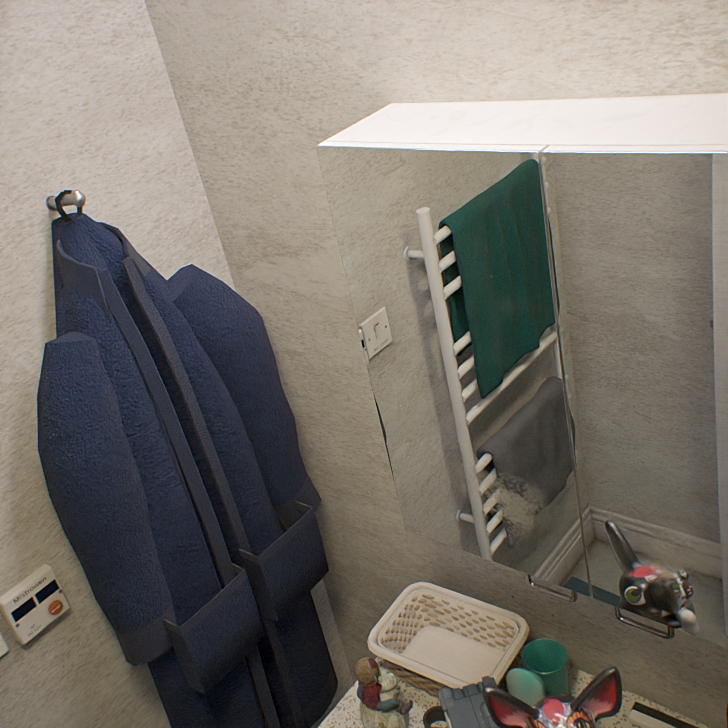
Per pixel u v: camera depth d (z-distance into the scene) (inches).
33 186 52.67
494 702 46.77
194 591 61.00
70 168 54.19
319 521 74.48
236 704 66.65
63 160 53.79
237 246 62.70
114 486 53.62
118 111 55.98
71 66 53.30
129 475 54.58
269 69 52.55
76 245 52.52
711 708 56.72
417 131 42.88
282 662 69.51
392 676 58.58
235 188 59.71
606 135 36.68
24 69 51.29
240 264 63.53
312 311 61.20
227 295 58.59
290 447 64.71
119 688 63.91
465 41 43.81
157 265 59.92
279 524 66.85
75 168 54.43
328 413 66.04
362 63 48.21
